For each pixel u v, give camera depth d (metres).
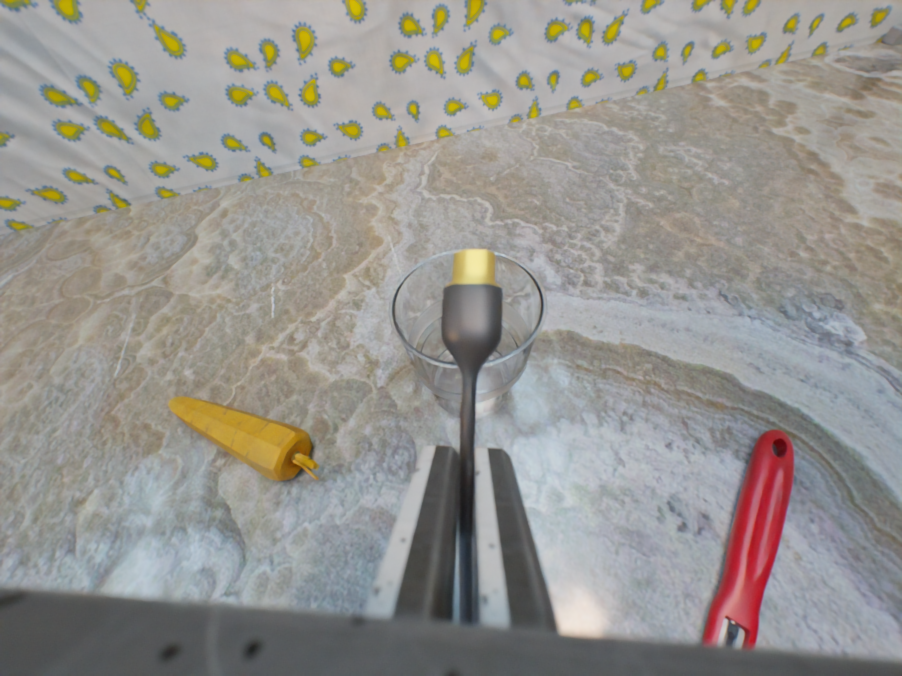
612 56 0.427
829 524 0.185
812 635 0.162
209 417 0.229
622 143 0.408
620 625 0.170
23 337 0.323
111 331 0.316
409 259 0.331
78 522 0.223
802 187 0.335
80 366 0.296
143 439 0.252
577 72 0.432
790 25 0.445
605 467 0.211
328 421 0.246
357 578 0.192
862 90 0.422
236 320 0.309
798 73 0.461
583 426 0.227
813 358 0.237
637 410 0.229
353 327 0.291
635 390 0.237
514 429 0.230
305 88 0.382
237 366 0.280
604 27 0.401
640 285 0.287
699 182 0.354
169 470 0.237
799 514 0.189
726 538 0.186
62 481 0.240
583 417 0.230
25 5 0.294
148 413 0.264
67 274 0.369
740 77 0.470
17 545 0.219
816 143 0.372
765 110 0.418
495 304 0.082
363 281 0.321
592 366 0.250
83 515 0.225
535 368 0.254
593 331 0.267
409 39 0.370
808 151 0.365
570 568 0.185
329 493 0.218
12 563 0.213
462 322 0.081
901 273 0.269
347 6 0.339
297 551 0.202
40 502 0.233
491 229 0.344
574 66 0.426
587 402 0.235
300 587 0.192
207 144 0.402
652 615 0.171
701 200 0.339
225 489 0.226
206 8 0.319
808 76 0.454
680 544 0.186
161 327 0.313
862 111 0.397
